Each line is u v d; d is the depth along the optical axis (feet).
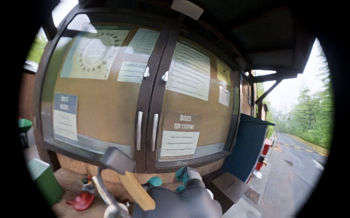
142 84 0.826
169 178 1.410
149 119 0.890
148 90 0.859
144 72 0.795
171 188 1.254
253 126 1.495
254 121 1.466
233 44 2.048
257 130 1.353
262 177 2.749
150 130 0.902
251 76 2.743
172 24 0.844
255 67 2.752
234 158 1.811
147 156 0.902
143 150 0.880
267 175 2.688
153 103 0.893
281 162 3.289
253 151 1.305
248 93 2.596
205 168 1.810
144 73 0.796
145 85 0.840
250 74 2.785
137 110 0.832
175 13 1.422
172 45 0.899
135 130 0.835
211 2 0.765
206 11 1.147
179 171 0.382
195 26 1.900
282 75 1.217
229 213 1.279
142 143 0.873
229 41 1.928
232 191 0.801
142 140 0.872
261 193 1.562
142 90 0.834
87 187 0.445
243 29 1.188
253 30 0.976
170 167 1.048
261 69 2.404
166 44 0.866
